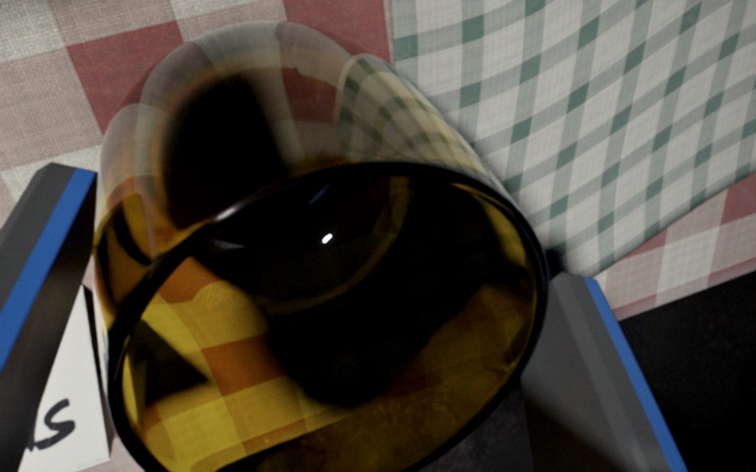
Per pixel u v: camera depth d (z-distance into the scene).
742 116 0.238
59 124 0.163
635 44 0.206
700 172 0.246
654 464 0.099
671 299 0.285
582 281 0.132
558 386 0.122
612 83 0.212
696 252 0.273
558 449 0.118
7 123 0.159
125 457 0.230
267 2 0.164
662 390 1.772
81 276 0.119
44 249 0.095
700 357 1.746
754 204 0.269
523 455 1.718
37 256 0.094
